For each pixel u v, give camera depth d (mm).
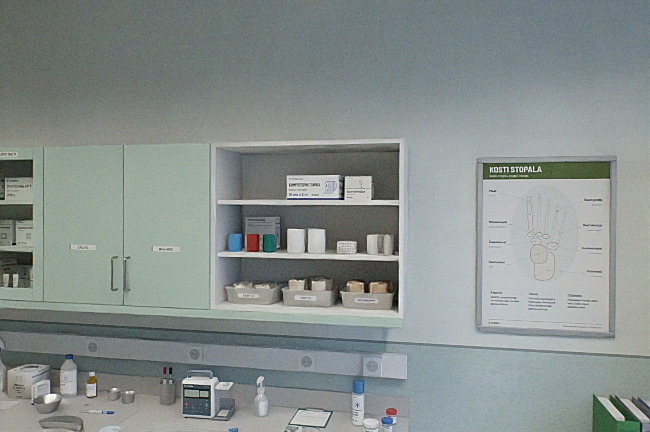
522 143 2207
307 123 2403
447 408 2278
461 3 2256
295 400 2405
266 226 2308
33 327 2720
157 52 2561
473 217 2251
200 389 2261
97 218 2264
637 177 2114
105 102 2623
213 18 2498
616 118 2129
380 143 2026
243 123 2469
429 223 2290
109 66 2617
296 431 2086
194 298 2171
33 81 2711
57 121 2682
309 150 2274
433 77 2282
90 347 2586
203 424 2215
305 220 2397
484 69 2237
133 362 2599
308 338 2408
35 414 2315
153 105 2567
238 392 2464
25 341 2676
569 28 2165
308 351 2361
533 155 2198
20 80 2728
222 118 2491
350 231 2353
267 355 2402
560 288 2173
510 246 2214
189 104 2527
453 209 2268
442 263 2279
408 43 2304
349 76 2361
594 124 2147
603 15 2137
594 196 2143
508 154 2219
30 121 2716
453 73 2264
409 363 2312
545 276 2185
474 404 2254
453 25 2263
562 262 2171
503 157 2210
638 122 2112
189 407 2269
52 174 2311
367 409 2335
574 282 2161
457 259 2266
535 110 2195
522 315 2205
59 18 2676
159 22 2558
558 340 2181
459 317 2266
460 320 2265
